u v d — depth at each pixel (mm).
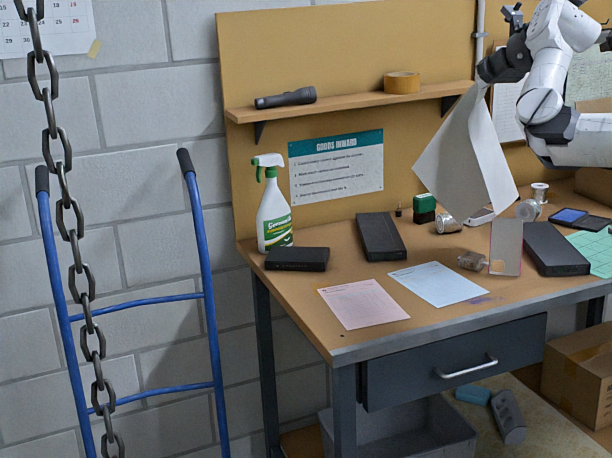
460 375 1496
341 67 1862
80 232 535
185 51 1729
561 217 1928
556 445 2062
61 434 1954
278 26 1757
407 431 2149
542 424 2156
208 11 1718
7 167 1662
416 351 1482
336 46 1836
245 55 1750
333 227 1980
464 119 1613
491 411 2228
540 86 1220
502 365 1598
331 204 1993
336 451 1518
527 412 2215
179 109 1774
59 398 1914
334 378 1442
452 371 1543
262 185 1889
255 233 1930
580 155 1123
